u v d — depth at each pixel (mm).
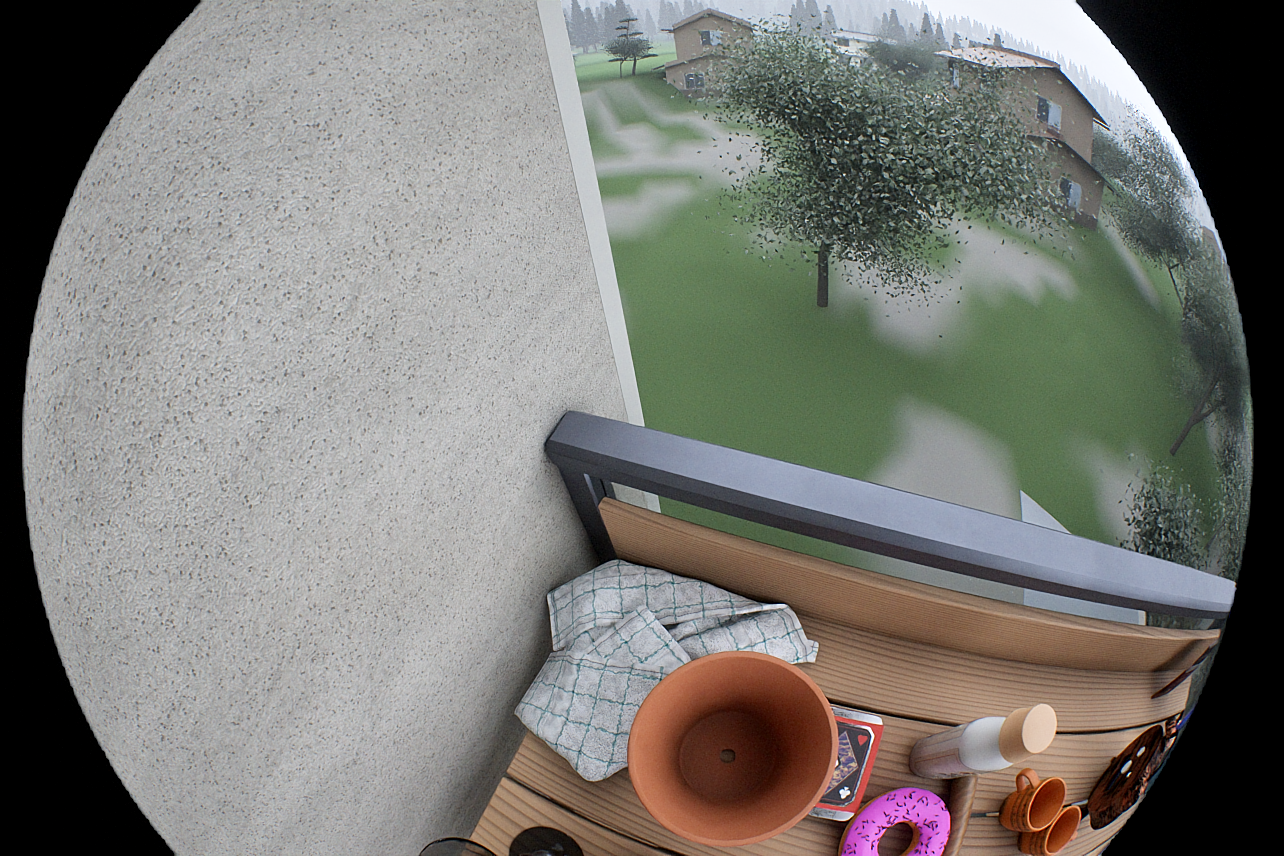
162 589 117
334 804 216
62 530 54
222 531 154
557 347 403
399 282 233
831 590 354
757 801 275
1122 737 186
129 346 92
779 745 321
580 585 457
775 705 312
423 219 233
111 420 88
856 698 349
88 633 60
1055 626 254
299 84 124
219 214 118
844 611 373
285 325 172
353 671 245
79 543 66
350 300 205
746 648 378
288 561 195
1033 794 183
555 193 339
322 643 220
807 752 264
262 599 179
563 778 340
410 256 234
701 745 343
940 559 292
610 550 551
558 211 350
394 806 281
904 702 333
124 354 90
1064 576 241
